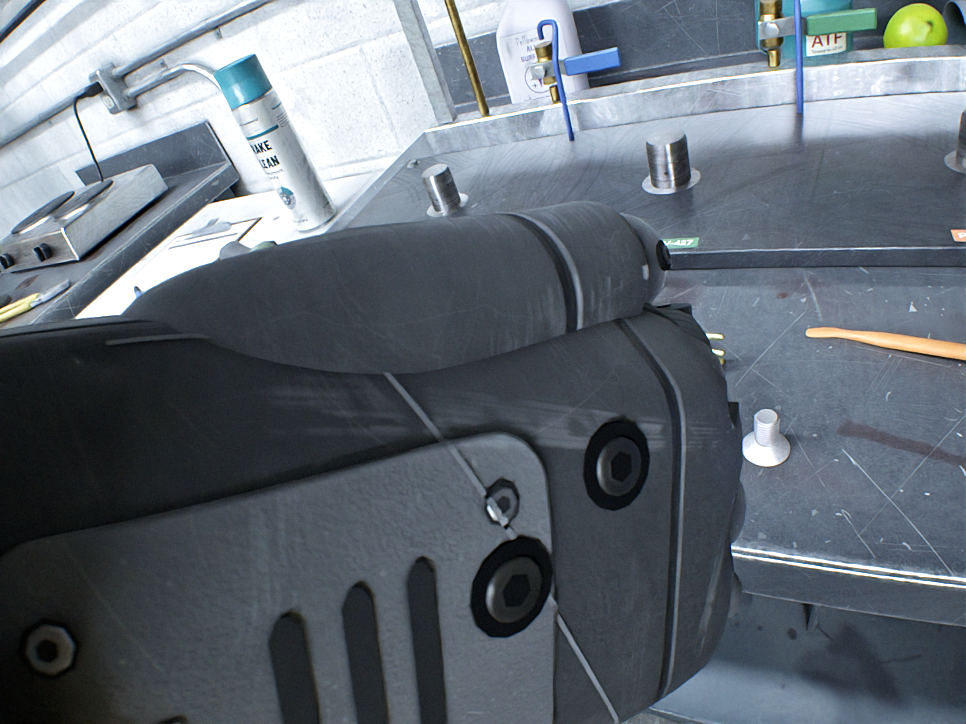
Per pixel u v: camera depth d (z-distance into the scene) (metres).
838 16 0.440
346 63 0.959
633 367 0.055
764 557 0.250
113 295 0.918
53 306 0.933
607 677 0.056
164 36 1.060
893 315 0.317
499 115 0.663
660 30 0.726
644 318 0.062
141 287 0.890
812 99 0.512
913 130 0.423
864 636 0.740
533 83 0.714
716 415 0.060
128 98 1.197
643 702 0.061
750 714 0.725
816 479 0.263
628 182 0.508
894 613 0.241
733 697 0.749
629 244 0.059
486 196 0.587
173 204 1.127
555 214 0.058
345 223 0.708
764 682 0.748
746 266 0.391
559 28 0.661
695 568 0.062
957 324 0.296
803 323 0.338
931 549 0.220
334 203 0.868
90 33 1.123
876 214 0.364
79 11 1.088
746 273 0.389
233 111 0.704
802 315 0.343
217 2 0.961
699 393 0.058
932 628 0.709
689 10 0.693
